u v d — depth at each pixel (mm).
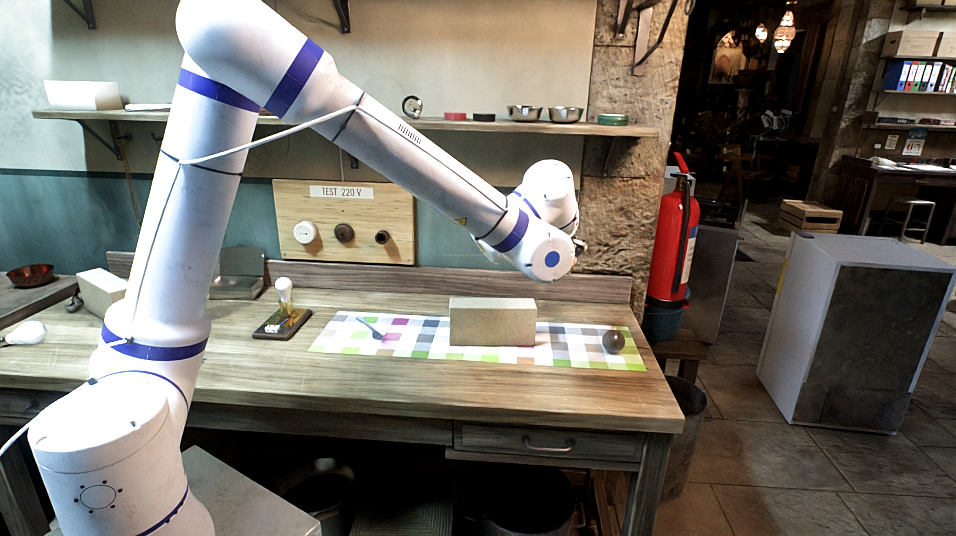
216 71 612
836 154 5633
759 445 2239
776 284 4120
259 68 608
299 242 1589
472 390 1122
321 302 1541
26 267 1630
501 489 1648
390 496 1464
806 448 2226
